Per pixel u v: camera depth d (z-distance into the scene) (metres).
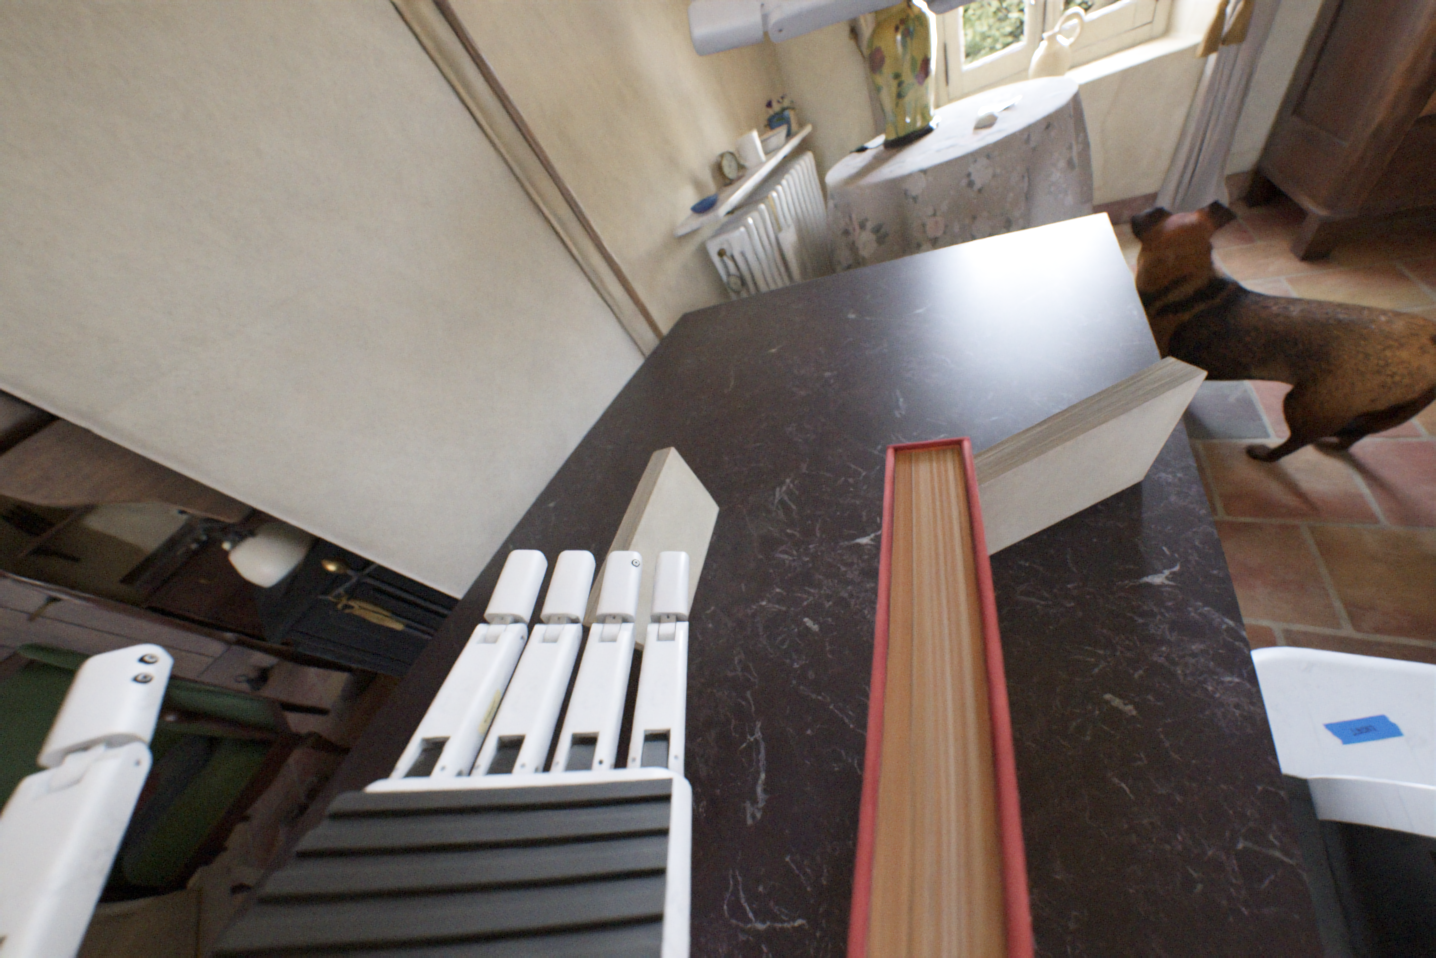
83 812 0.065
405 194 0.577
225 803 1.160
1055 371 0.368
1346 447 0.773
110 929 0.877
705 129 1.201
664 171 1.061
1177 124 1.324
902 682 0.083
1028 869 0.181
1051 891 0.173
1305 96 1.088
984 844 0.062
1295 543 0.732
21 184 0.311
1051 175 0.986
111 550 1.932
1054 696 0.220
